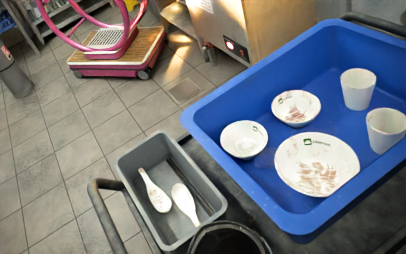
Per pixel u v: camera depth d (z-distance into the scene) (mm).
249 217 755
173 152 909
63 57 3474
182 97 2411
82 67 2907
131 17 3639
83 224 1899
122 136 2321
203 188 794
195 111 852
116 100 2643
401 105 831
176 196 846
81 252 1775
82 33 3748
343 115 864
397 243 617
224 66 2514
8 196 2257
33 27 3706
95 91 2829
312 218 571
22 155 2525
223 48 2140
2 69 2952
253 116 938
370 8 1122
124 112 2503
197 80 2498
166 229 795
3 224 2092
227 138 887
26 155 2510
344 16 1005
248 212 764
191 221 789
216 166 883
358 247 644
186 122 833
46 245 1877
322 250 660
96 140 2378
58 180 2214
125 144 2255
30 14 3891
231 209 783
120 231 1790
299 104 909
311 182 750
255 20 1760
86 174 2171
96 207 777
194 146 956
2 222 2106
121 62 2673
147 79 2712
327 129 850
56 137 2550
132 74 2701
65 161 2324
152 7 3161
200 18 2215
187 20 2763
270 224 729
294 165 784
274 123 917
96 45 2854
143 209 747
